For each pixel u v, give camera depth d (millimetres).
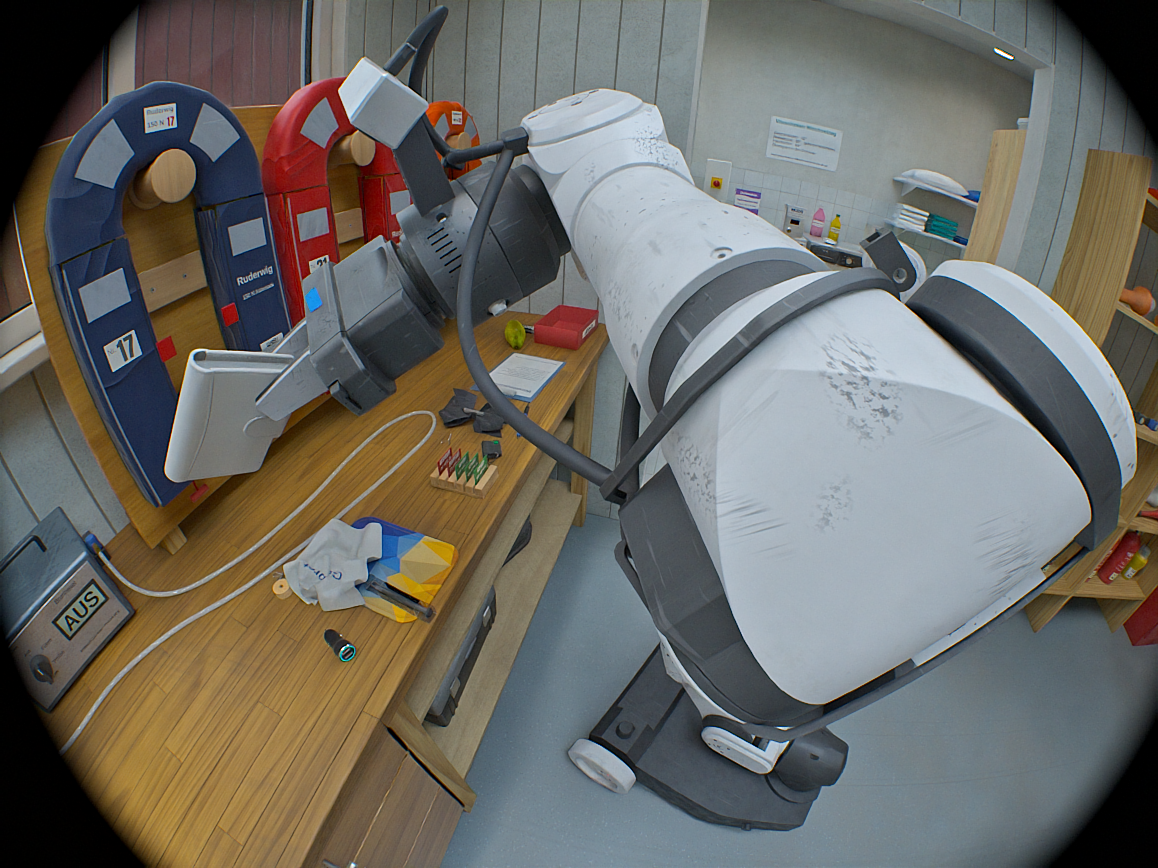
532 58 1063
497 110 1174
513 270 241
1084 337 55
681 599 104
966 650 1383
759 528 88
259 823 282
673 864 860
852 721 1200
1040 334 60
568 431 1617
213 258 497
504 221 223
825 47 2365
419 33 156
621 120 178
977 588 73
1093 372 52
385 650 500
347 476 765
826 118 2677
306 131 557
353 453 823
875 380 72
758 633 94
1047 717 1038
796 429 82
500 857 852
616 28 971
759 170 3046
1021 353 62
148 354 410
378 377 231
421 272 230
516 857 857
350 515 687
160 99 296
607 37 991
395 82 134
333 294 232
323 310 226
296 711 406
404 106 144
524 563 1506
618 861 867
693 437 102
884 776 1019
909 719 1176
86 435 364
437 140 211
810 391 80
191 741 327
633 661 1412
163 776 275
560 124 181
